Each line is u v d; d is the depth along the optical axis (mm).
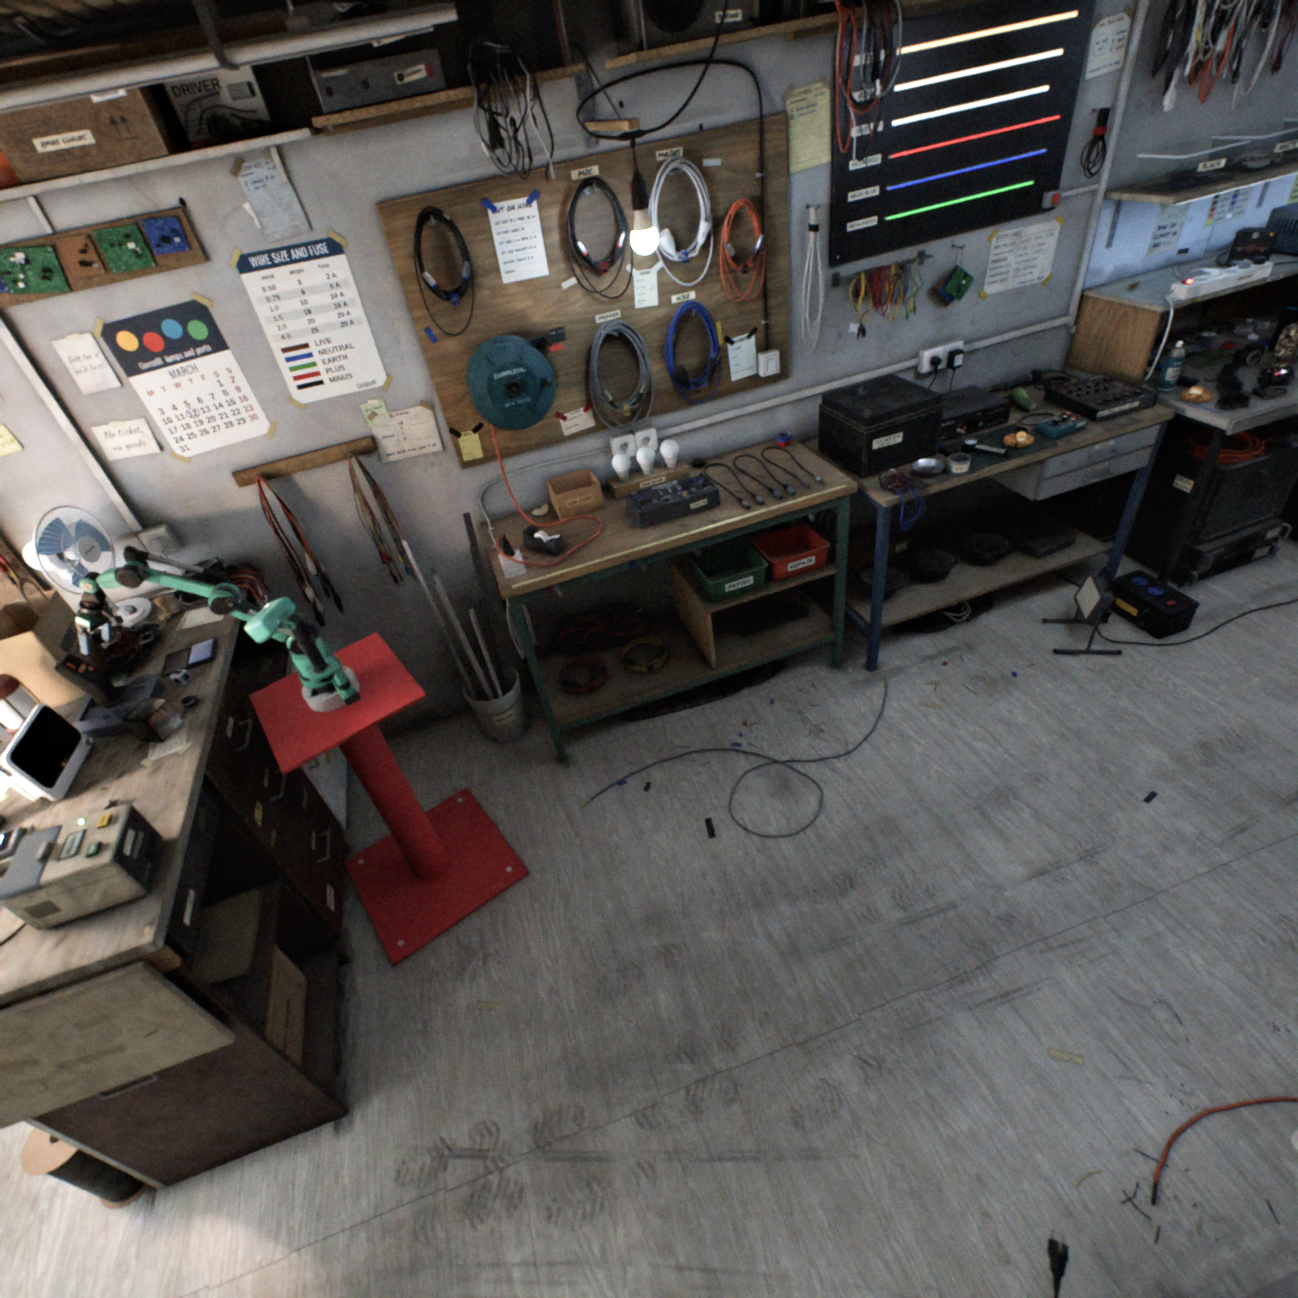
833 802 2447
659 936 2170
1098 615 2677
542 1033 2002
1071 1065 1739
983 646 2922
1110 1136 1621
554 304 2265
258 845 1890
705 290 2380
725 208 2252
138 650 2088
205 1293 1665
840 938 2075
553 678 2892
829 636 2848
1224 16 2069
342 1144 1864
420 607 2771
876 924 2090
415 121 1914
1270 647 2671
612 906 2274
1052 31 2242
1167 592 2800
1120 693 2615
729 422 2708
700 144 2129
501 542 2497
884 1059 1814
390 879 2477
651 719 2903
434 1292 1599
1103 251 2753
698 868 2331
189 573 2311
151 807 1591
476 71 1682
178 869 1465
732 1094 1808
